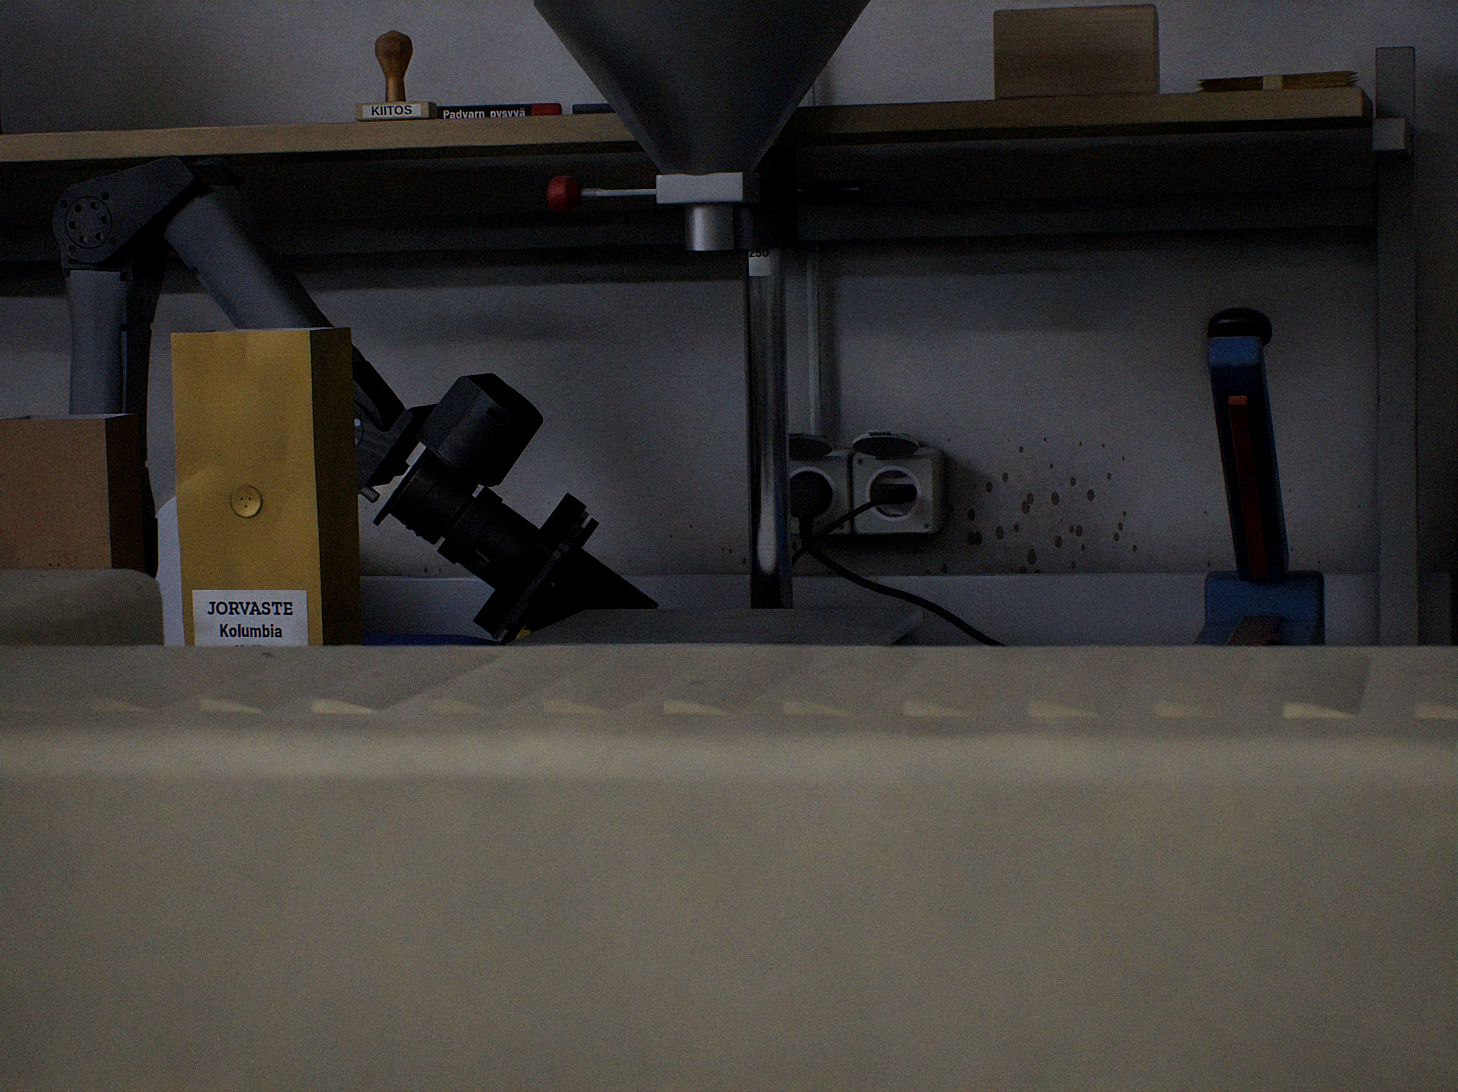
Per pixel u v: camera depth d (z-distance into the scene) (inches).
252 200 115.85
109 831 21.79
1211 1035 20.35
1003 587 110.02
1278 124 100.13
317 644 86.62
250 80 115.45
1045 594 109.74
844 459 109.96
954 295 110.88
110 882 21.82
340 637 88.05
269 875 21.58
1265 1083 20.30
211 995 21.74
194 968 21.75
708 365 112.91
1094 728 20.73
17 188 117.69
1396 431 105.48
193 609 87.42
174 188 99.07
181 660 25.41
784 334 98.48
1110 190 109.44
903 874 20.67
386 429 98.63
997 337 110.70
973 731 20.79
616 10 87.54
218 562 87.18
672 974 21.05
